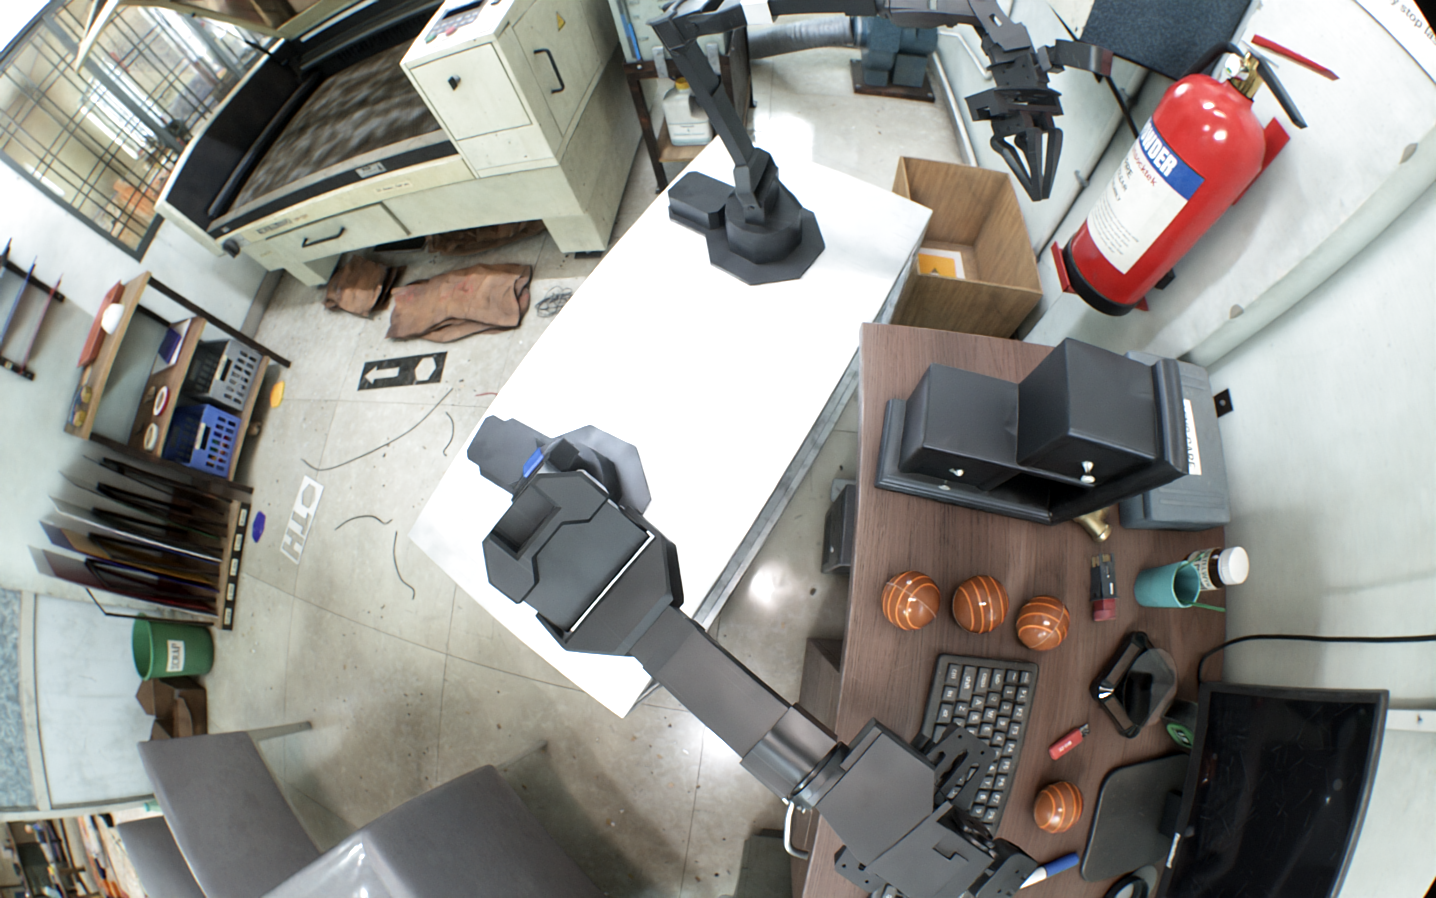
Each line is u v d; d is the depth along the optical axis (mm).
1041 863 362
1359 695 109
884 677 468
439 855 572
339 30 1220
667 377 759
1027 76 301
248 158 1230
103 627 1080
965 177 1145
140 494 1282
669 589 293
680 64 487
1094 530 452
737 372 745
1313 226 205
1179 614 415
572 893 719
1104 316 688
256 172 1269
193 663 1284
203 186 1096
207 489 1665
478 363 1556
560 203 1269
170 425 1392
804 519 1265
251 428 1653
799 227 746
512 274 1599
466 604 1326
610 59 1269
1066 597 455
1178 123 280
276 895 461
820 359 732
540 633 674
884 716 456
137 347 1207
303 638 1370
